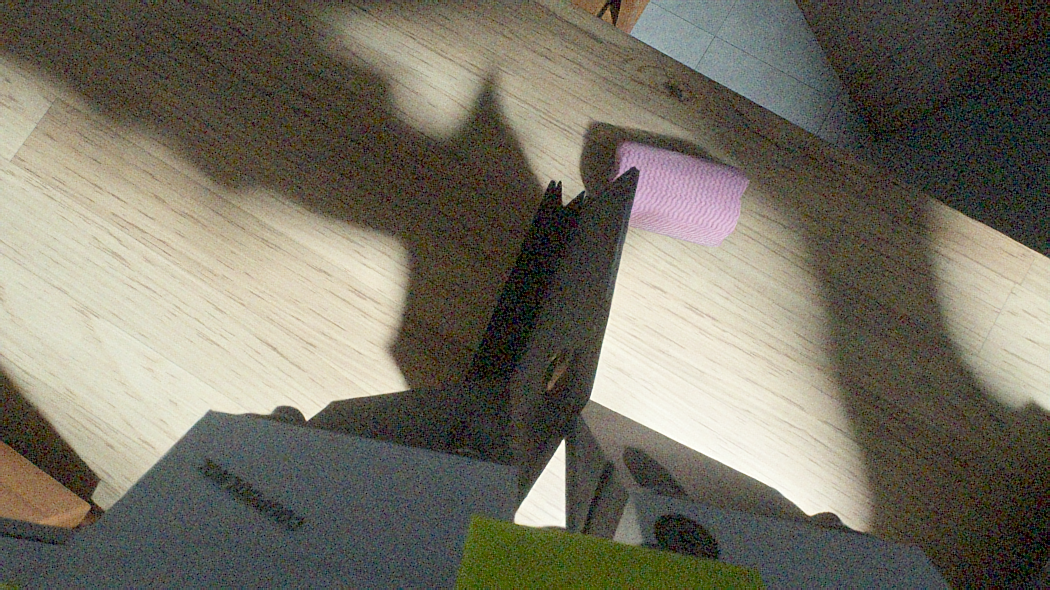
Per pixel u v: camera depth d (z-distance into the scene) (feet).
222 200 0.884
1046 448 0.810
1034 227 3.803
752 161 0.871
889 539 0.800
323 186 0.883
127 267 0.875
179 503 0.189
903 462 0.812
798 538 0.239
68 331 0.865
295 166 0.888
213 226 0.879
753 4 4.044
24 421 0.850
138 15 0.925
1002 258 0.844
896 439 0.816
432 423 0.295
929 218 0.854
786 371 0.831
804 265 0.850
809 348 0.835
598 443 0.325
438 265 0.863
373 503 0.206
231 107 0.902
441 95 0.896
